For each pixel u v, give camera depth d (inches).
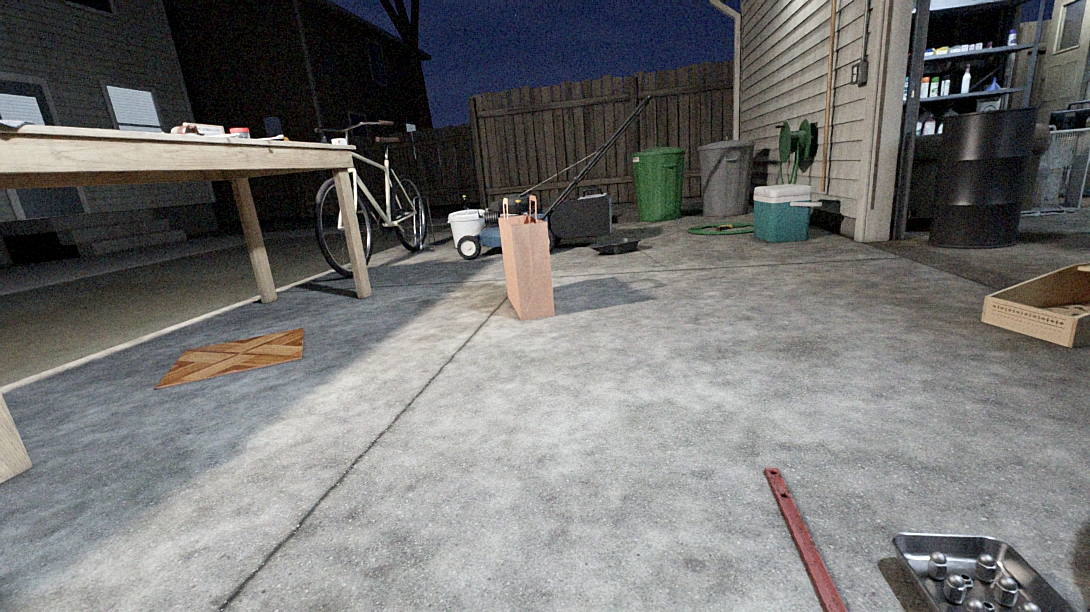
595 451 41.57
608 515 33.82
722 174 184.64
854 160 119.85
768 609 25.77
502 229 91.14
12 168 46.15
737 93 233.80
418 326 82.87
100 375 73.43
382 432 48.25
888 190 112.62
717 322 70.63
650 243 144.00
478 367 62.44
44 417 59.85
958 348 54.61
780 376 52.00
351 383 61.22
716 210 190.48
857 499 33.07
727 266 105.13
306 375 65.39
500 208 148.71
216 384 65.27
